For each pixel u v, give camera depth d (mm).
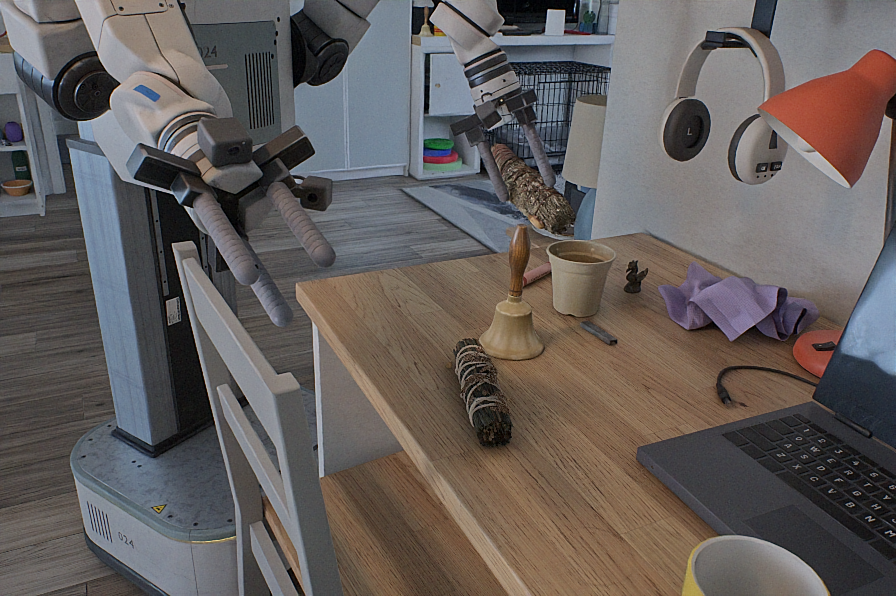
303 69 1301
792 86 1051
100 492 1386
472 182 4398
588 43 4579
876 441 733
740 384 859
